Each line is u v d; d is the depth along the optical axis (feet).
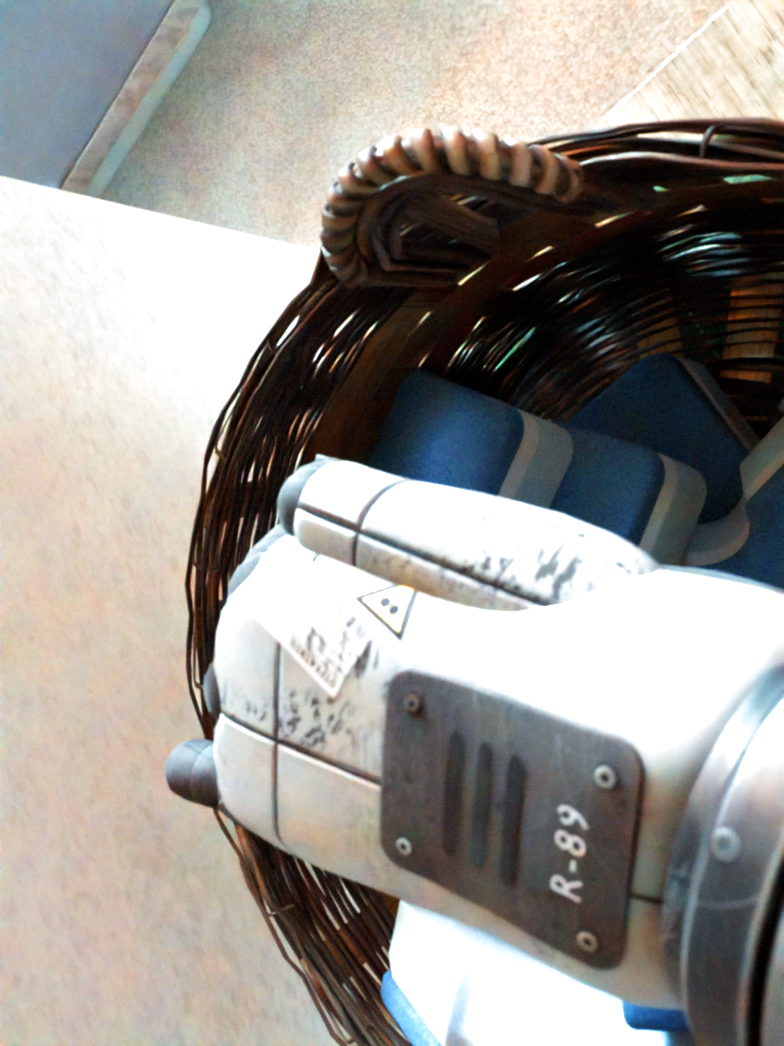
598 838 0.327
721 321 1.081
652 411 1.017
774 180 0.755
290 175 5.230
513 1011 0.745
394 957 0.914
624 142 0.581
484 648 0.376
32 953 1.033
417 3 4.497
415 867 0.397
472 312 1.103
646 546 0.874
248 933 1.251
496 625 0.380
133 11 4.471
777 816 0.264
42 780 1.147
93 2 4.346
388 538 0.414
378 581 0.420
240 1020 1.177
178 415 1.709
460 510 0.409
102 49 4.608
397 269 0.742
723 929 0.268
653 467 0.843
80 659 1.279
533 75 4.121
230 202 5.604
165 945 1.154
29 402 1.454
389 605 0.407
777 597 0.353
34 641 1.240
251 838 0.975
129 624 1.373
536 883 0.350
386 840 0.404
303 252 2.442
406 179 0.606
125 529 1.465
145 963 1.123
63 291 1.650
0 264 1.567
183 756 0.646
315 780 0.430
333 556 0.437
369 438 1.174
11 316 1.522
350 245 0.674
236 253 2.177
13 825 1.091
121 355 1.678
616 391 1.049
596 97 3.932
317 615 0.419
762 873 0.261
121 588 1.397
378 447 1.049
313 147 5.083
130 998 1.088
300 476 0.464
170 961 1.148
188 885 1.222
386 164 0.582
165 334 1.808
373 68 4.731
